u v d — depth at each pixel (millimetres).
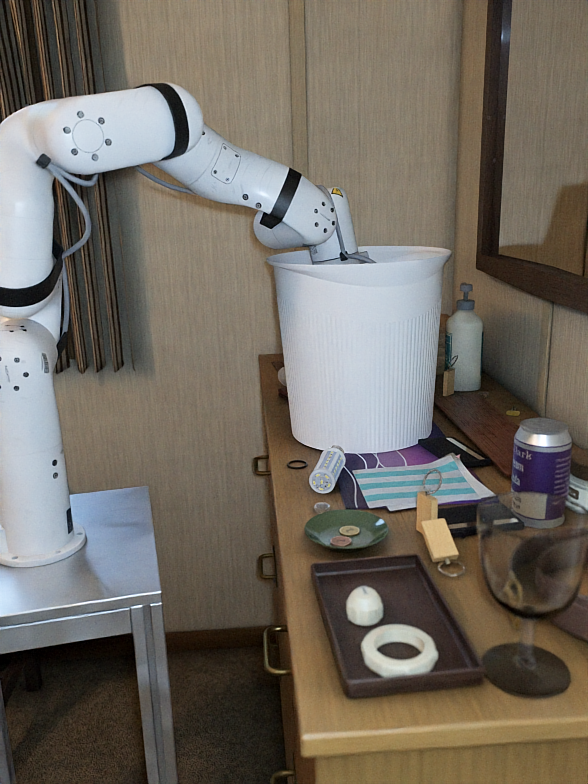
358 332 1082
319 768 606
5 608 911
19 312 938
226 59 1669
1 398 947
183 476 1947
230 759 1701
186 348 1850
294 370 1167
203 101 1691
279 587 1399
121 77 1666
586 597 696
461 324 1424
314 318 1099
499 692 624
